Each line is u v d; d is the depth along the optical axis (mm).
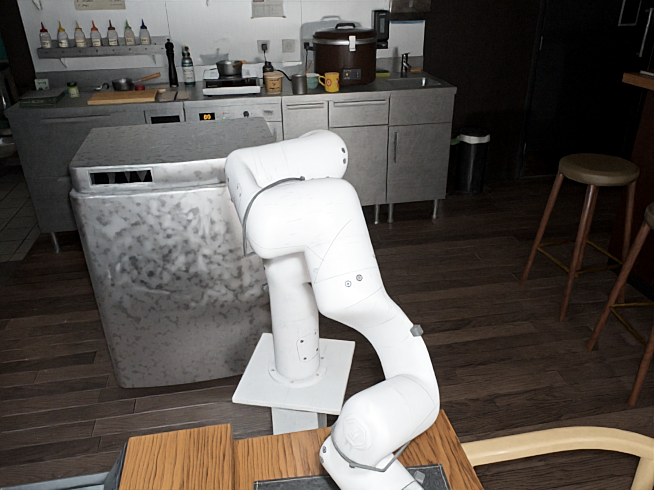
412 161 3445
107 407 2127
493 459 1077
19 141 2960
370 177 3442
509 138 4194
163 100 3017
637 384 2054
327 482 907
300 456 961
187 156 1857
